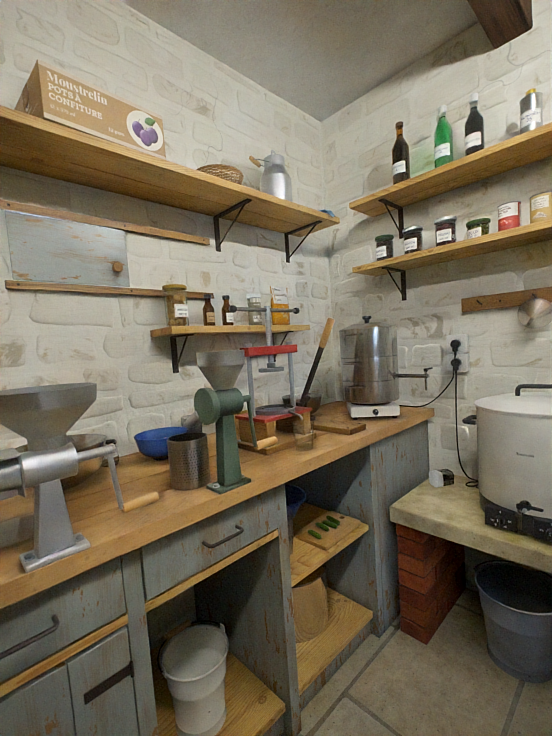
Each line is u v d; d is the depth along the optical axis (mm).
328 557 1257
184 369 1441
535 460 1096
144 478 1020
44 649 639
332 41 1491
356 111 1865
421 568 1388
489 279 1510
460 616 1541
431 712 1156
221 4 1298
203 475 928
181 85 1427
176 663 1116
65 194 1143
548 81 1313
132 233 1294
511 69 1384
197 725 1011
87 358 1194
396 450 1540
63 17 1140
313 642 1331
